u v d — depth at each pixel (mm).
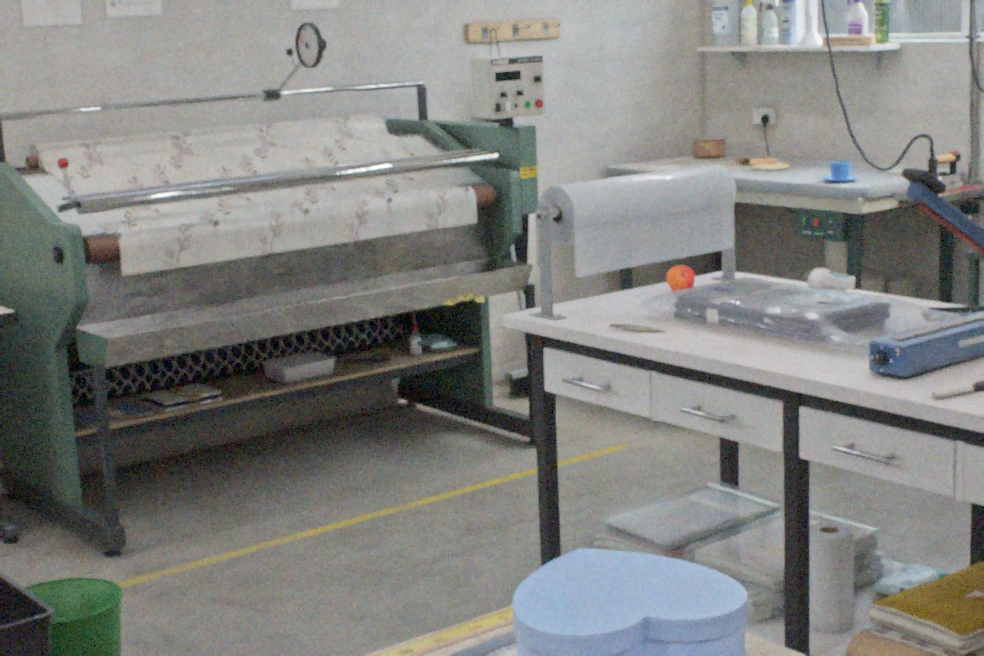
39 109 5454
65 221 4932
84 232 4894
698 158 7142
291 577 4625
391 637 4154
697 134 7448
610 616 1603
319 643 4135
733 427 3388
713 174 4064
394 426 6232
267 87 5993
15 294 5141
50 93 5470
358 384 5729
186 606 4434
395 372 5824
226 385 5608
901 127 6562
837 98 6806
